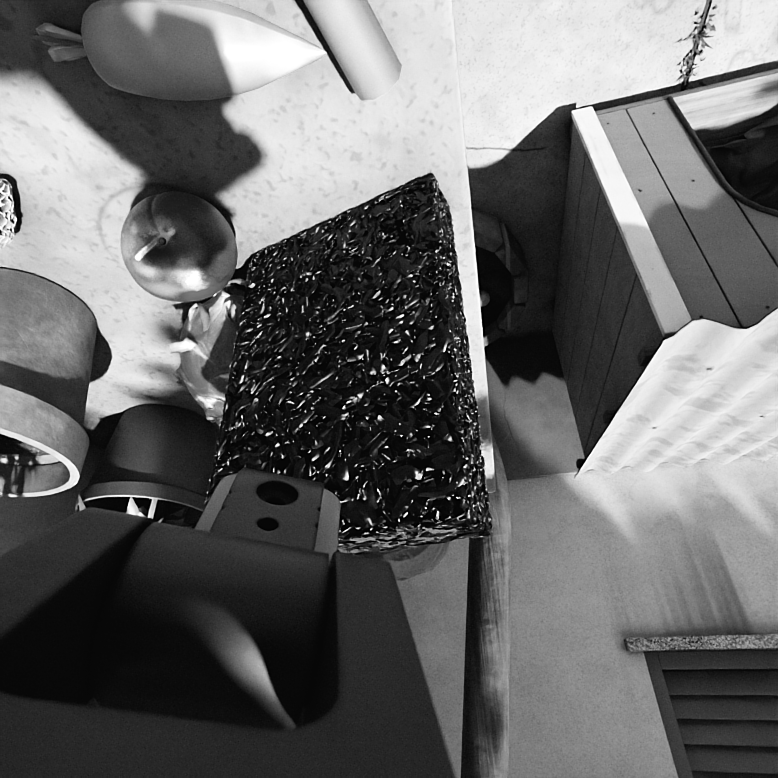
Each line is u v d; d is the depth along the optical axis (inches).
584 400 52.66
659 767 45.17
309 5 8.37
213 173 12.29
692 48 40.15
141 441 20.55
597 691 49.05
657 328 29.97
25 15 9.45
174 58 8.59
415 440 8.73
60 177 12.33
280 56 8.79
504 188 50.91
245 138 11.53
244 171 12.26
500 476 40.07
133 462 19.89
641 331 32.77
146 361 19.14
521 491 61.33
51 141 11.54
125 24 8.43
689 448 48.62
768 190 46.82
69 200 12.91
